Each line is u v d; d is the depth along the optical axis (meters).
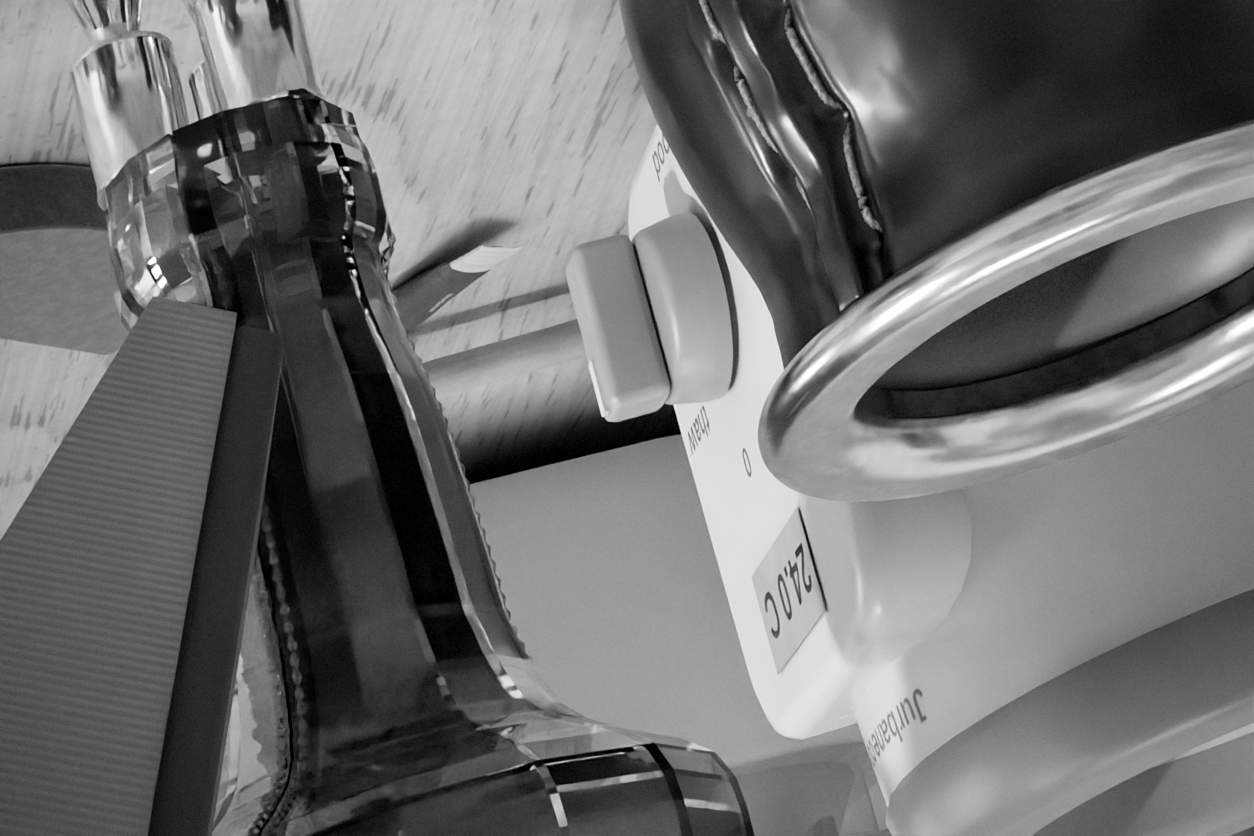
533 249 0.671
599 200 0.659
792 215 0.394
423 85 0.585
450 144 0.611
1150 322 0.441
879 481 0.428
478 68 0.586
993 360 0.441
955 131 0.378
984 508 0.526
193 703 0.120
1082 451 0.448
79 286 0.583
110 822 0.115
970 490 0.527
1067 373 0.441
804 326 0.396
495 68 0.588
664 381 0.559
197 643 0.122
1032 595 0.522
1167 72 0.374
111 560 0.123
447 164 0.619
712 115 0.399
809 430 0.398
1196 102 0.374
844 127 0.387
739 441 0.568
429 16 0.561
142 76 0.466
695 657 0.757
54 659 0.119
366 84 0.577
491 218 0.649
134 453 0.127
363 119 0.589
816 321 0.393
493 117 0.607
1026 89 0.375
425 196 0.629
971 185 0.376
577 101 0.613
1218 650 0.509
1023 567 0.522
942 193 0.378
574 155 0.635
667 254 0.557
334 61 0.564
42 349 0.633
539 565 0.753
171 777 0.118
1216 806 0.608
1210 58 0.376
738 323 0.557
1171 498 0.513
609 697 0.748
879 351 0.380
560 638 0.749
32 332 0.595
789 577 0.554
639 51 0.412
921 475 0.433
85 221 0.563
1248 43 0.378
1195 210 0.373
